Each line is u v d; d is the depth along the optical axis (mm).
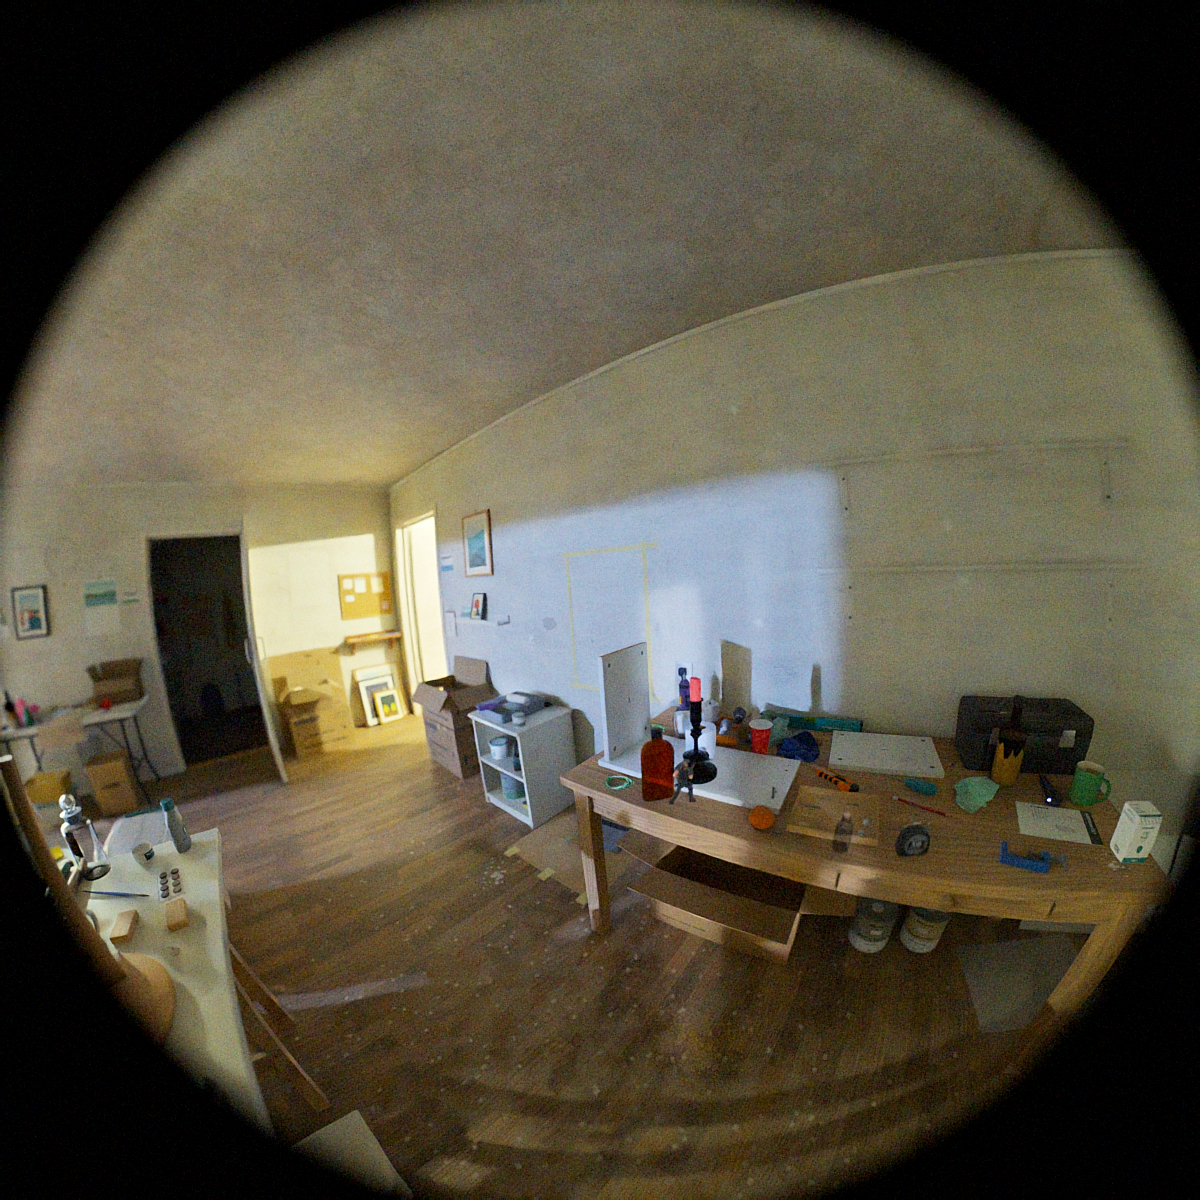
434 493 2979
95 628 1462
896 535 1100
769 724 1171
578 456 1947
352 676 3341
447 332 1314
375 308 1055
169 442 1408
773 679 1434
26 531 959
